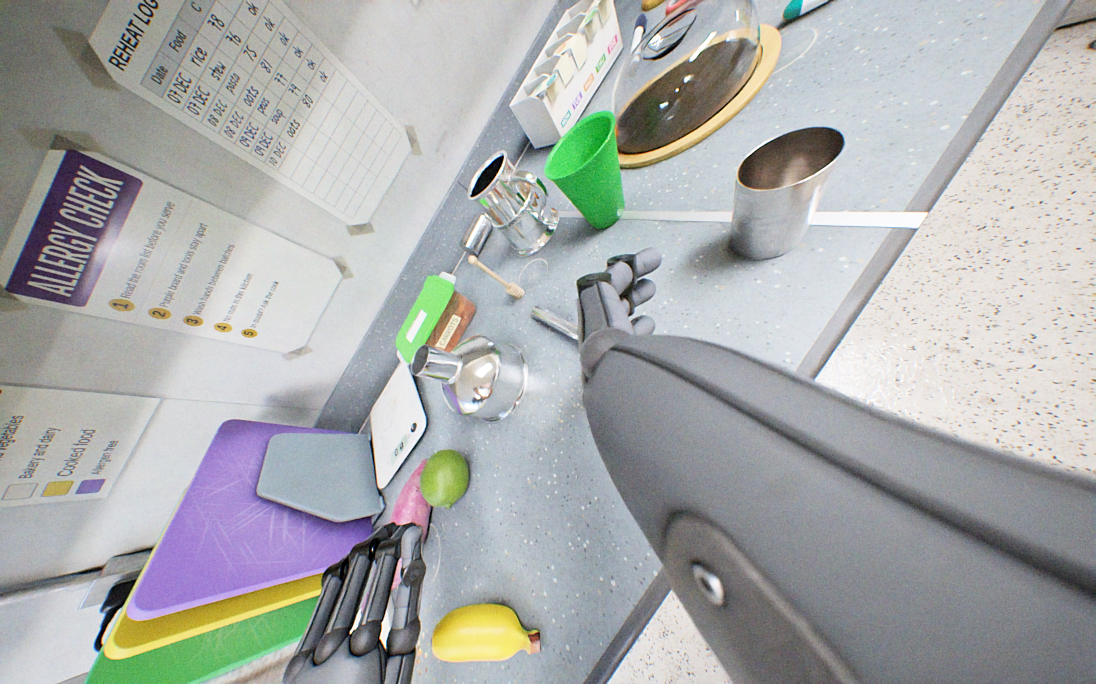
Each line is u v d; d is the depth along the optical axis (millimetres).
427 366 248
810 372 160
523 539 243
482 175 357
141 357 354
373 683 115
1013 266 598
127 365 350
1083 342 517
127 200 297
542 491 248
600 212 288
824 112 207
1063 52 661
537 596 217
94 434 356
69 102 255
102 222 292
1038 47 148
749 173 172
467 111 478
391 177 446
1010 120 677
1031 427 521
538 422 280
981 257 631
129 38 259
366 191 432
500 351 295
